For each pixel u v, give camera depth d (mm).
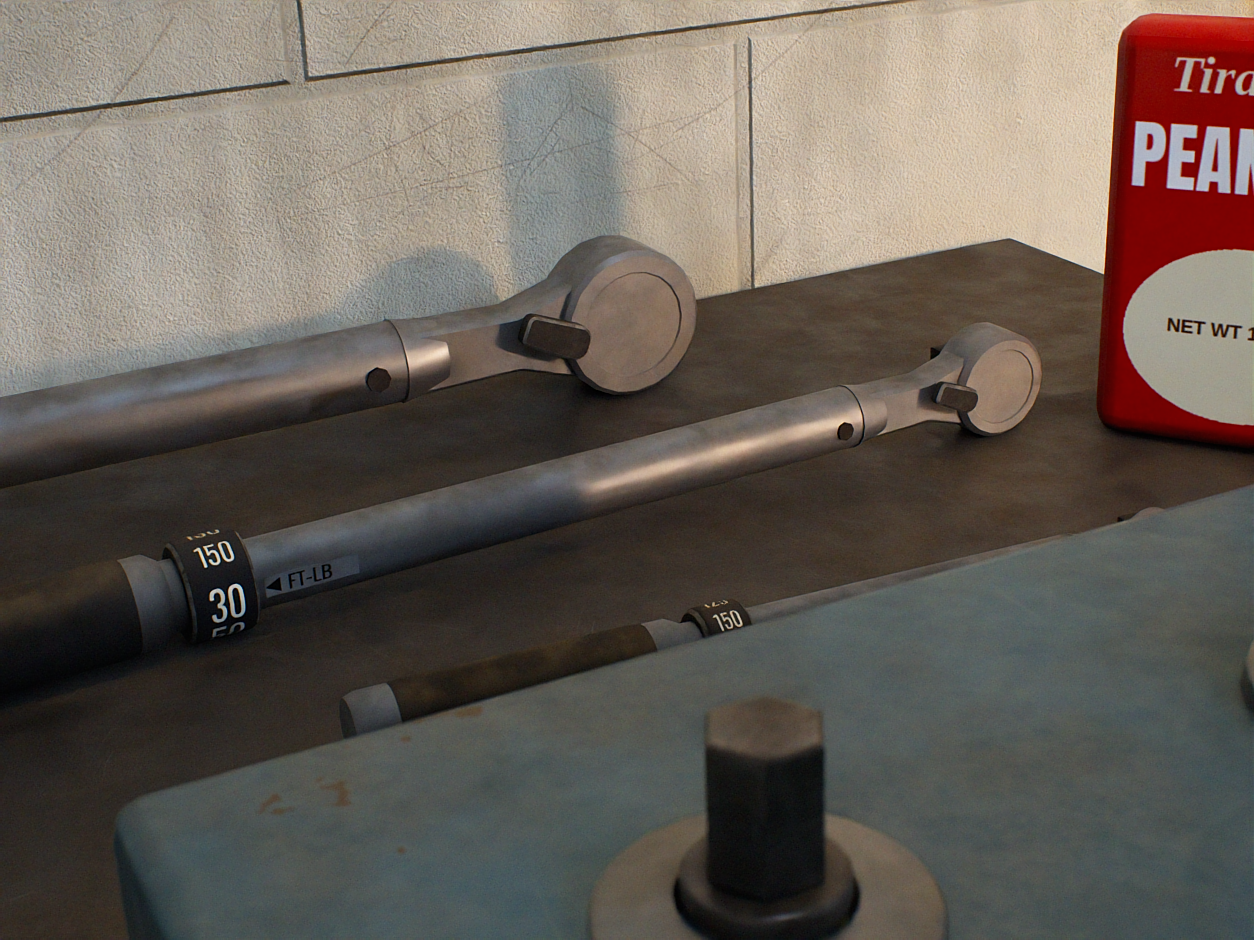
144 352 765
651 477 631
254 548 576
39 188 725
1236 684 327
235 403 680
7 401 656
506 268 826
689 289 752
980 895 275
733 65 844
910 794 300
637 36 818
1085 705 322
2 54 703
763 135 863
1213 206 652
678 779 306
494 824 296
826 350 797
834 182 889
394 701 499
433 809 301
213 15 733
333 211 781
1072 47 926
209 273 766
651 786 305
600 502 625
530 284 834
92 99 723
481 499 606
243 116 752
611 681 336
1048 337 801
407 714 498
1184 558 372
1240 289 658
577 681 336
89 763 517
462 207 807
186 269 761
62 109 719
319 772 312
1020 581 366
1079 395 739
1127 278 675
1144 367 684
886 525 637
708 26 832
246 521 660
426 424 737
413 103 782
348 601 601
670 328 755
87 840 483
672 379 772
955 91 903
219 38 737
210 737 527
